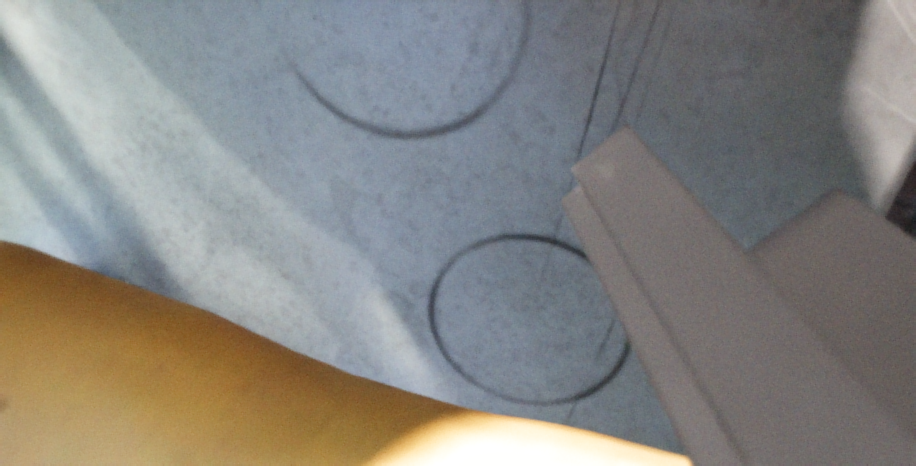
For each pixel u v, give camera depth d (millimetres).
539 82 175
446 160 191
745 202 177
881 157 164
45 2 198
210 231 222
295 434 57
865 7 151
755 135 169
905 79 155
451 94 182
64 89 210
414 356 226
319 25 182
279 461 55
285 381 61
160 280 237
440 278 210
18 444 56
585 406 219
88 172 223
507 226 196
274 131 200
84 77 207
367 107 189
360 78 186
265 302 231
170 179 217
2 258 67
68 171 225
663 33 163
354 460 55
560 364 214
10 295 62
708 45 162
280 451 56
